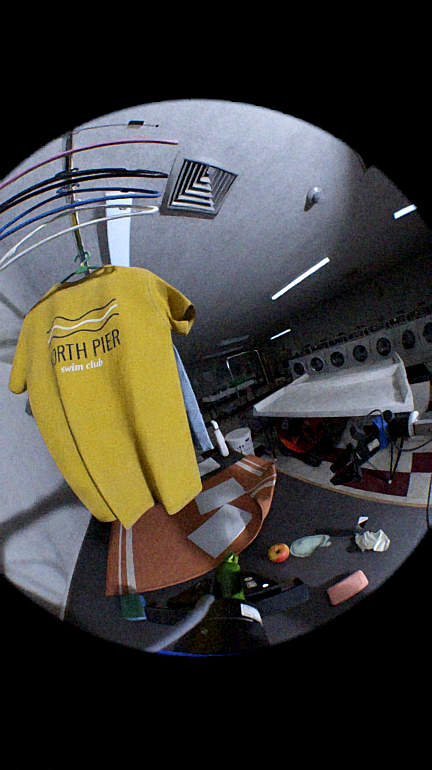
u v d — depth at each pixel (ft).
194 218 2.179
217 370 27.148
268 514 1.258
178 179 1.146
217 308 7.602
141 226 2.015
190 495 1.003
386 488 1.297
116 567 0.723
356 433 0.756
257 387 28.389
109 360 1.010
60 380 0.772
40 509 0.814
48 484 1.266
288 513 1.131
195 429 1.905
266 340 29.195
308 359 12.654
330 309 10.848
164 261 3.327
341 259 3.975
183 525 1.480
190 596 0.164
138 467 1.008
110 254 2.251
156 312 1.172
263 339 26.139
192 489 1.036
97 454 0.815
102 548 1.010
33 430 1.471
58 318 0.829
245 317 10.522
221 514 1.529
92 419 0.882
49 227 0.945
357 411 2.484
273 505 1.364
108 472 0.825
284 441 6.283
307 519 0.910
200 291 5.479
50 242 1.234
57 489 1.403
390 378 2.316
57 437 0.806
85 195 0.817
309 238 2.946
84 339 0.961
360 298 7.483
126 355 0.963
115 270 1.055
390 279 3.886
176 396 1.166
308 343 14.689
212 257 3.686
